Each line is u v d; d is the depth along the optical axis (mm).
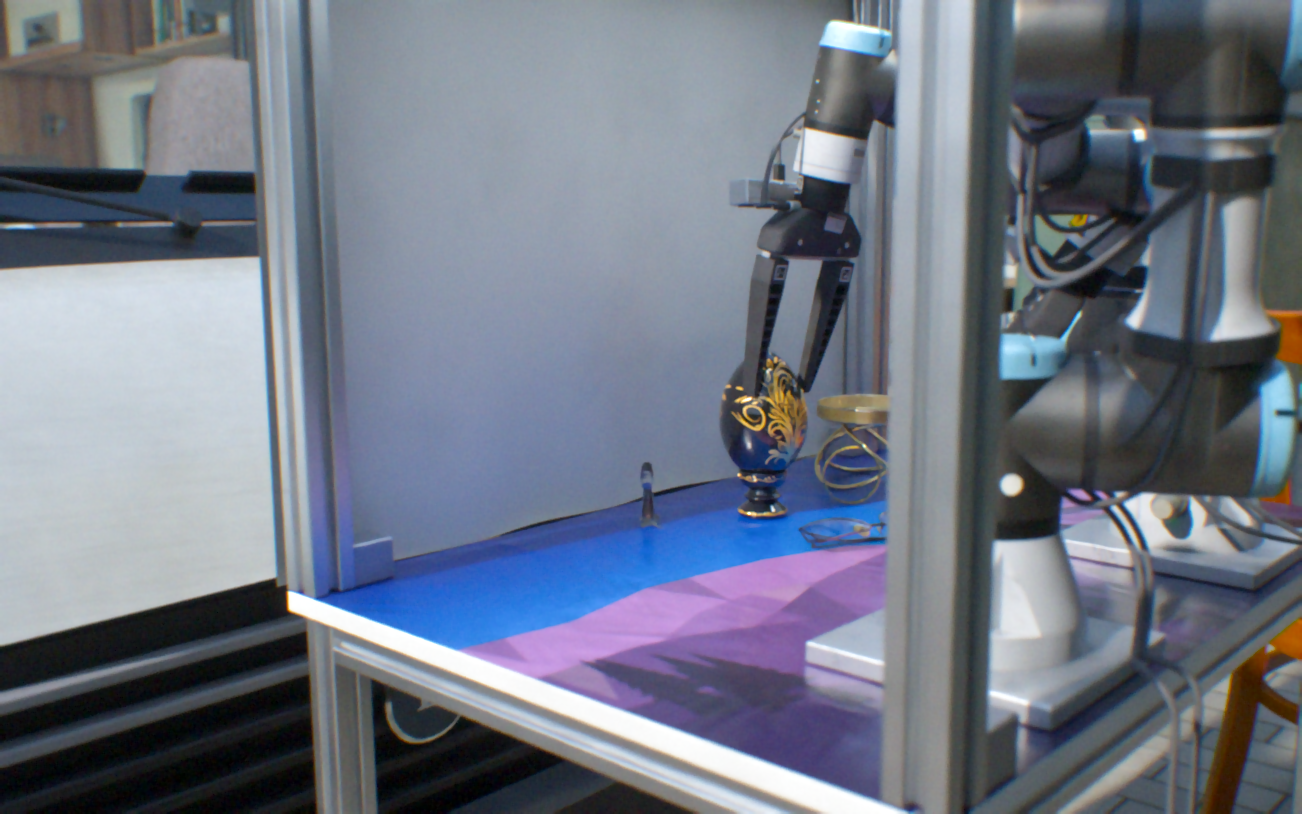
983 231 592
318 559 994
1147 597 816
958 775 621
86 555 1192
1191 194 723
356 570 1025
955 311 580
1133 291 1162
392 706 1402
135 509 1239
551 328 1224
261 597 1316
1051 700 740
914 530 613
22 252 1425
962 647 610
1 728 1136
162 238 1556
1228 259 733
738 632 910
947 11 564
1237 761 1893
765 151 1444
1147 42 702
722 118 1375
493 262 1156
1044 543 800
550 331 1224
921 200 586
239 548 1284
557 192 1209
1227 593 995
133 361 1330
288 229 952
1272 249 3737
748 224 1430
